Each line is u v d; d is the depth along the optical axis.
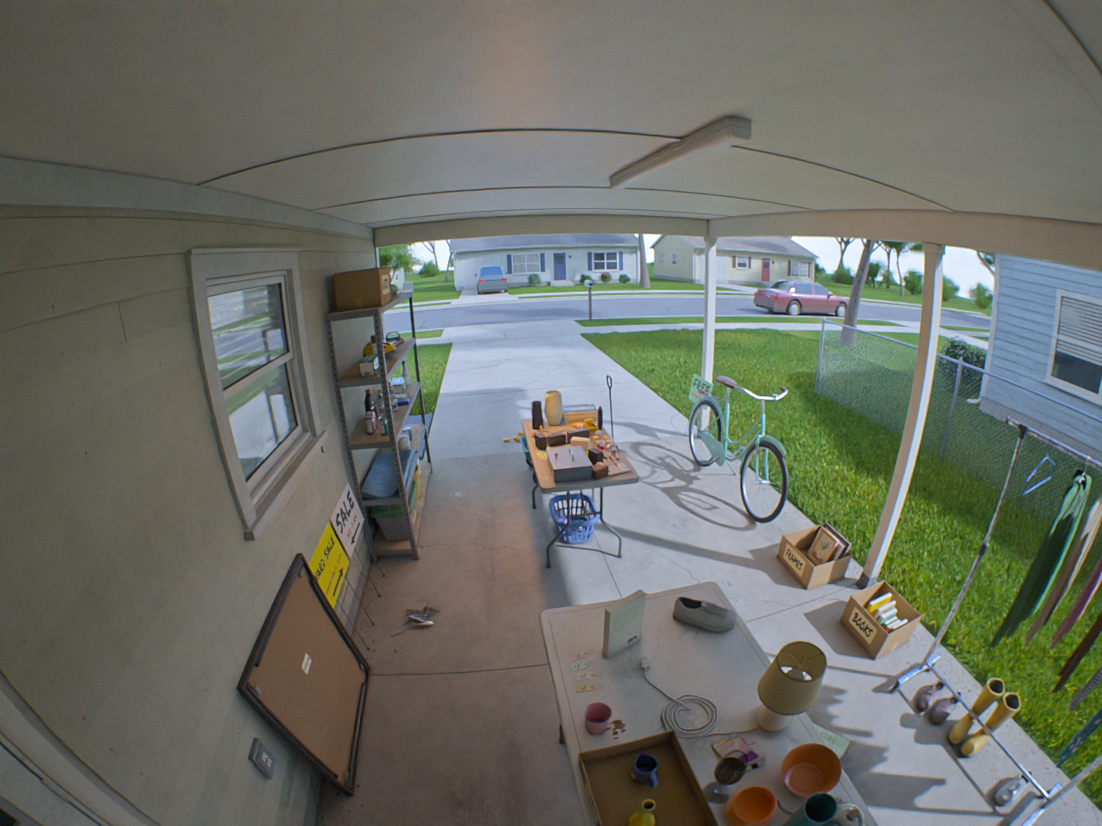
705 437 4.259
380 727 1.800
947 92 0.472
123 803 0.419
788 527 3.298
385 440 2.875
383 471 3.364
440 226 3.947
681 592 1.743
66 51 0.206
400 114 0.952
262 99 0.644
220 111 0.623
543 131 1.224
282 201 1.776
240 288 1.545
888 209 1.983
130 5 0.206
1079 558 0.819
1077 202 0.639
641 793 0.921
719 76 0.732
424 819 1.333
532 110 1.032
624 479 2.723
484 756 1.687
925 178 1.132
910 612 1.947
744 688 1.234
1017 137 0.494
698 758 1.011
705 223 4.282
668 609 1.655
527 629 2.521
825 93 0.696
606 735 1.135
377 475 3.280
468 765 1.634
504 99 0.932
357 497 2.953
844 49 0.477
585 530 3.500
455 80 0.779
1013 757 0.828
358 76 0.670
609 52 0.667
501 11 0.501
